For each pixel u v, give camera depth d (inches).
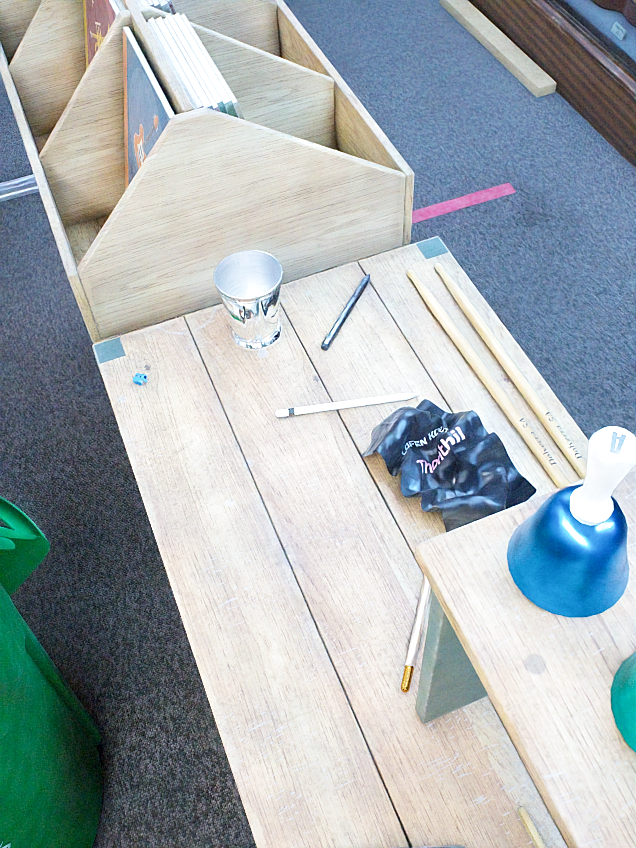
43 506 76.91
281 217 46.29
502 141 105.55
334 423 40.03
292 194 45.38
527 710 19.01
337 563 35.73
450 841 29.31
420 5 125.38
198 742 64.06
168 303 47.84
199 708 65.56
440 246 46.84
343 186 46.32
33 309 91.66
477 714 31.82
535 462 38.29
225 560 36.03
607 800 17.84
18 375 86.23
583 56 103.62
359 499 37.52
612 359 84.31
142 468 38.97
